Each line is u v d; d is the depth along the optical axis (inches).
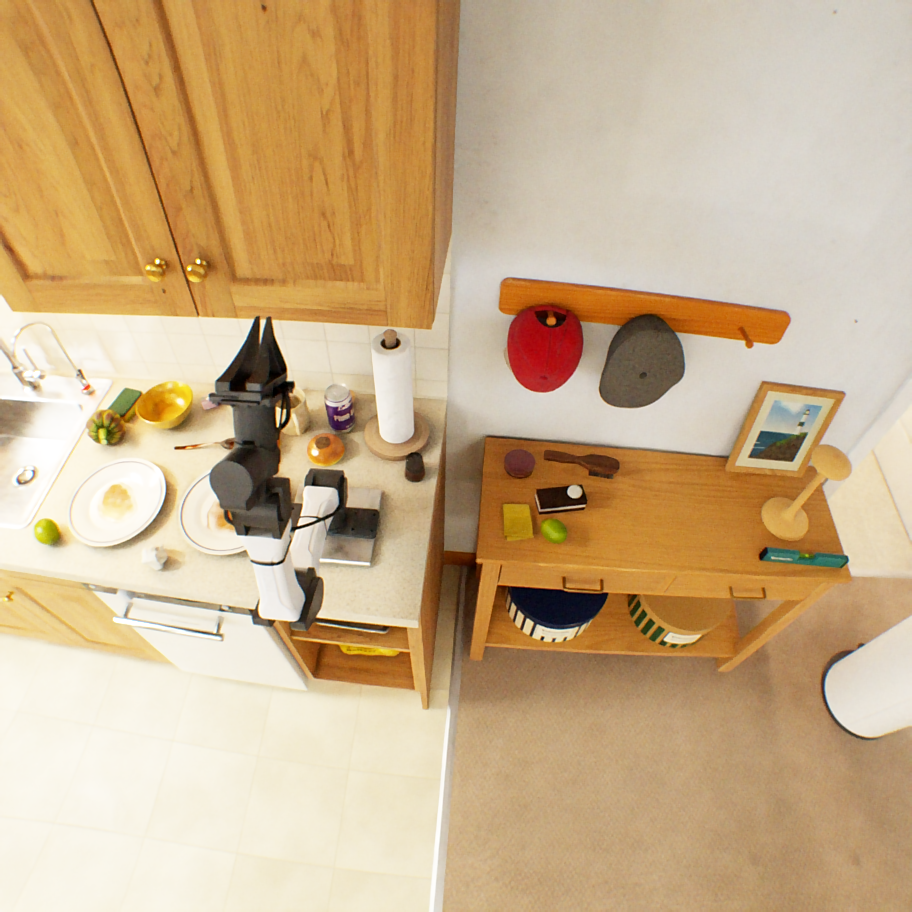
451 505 75.22
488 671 76.99
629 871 61.33
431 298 34.17
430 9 21.64
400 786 66.73
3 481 57.18
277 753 68.05
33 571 44.79
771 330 48.50
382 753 69.19
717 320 48.29
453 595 83.90
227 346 55.02
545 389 50.43
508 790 67.14
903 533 94.31
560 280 47.43
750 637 69.68
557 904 58.91
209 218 30.22
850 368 51.86
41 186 28.58
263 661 60.85
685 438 61.90
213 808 63.00
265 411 28.00
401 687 68.59
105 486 49.72
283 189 28.83
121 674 72.32
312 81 24.27
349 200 29.32
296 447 54.16
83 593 51.89
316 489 43.61
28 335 54.70
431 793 66.43
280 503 29.80
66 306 35.57
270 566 31.75
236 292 34.39
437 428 56.56
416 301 34.39
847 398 55.02
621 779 68.36
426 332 52.44
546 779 68.17
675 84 34.04
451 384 57.99
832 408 55.11
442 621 81.25
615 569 53.67
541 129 37.42
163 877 57.75
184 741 67.72
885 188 37.70
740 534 56.60
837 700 72.29
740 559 54.75
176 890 57.08
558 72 34.20
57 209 29.73
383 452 53.35
